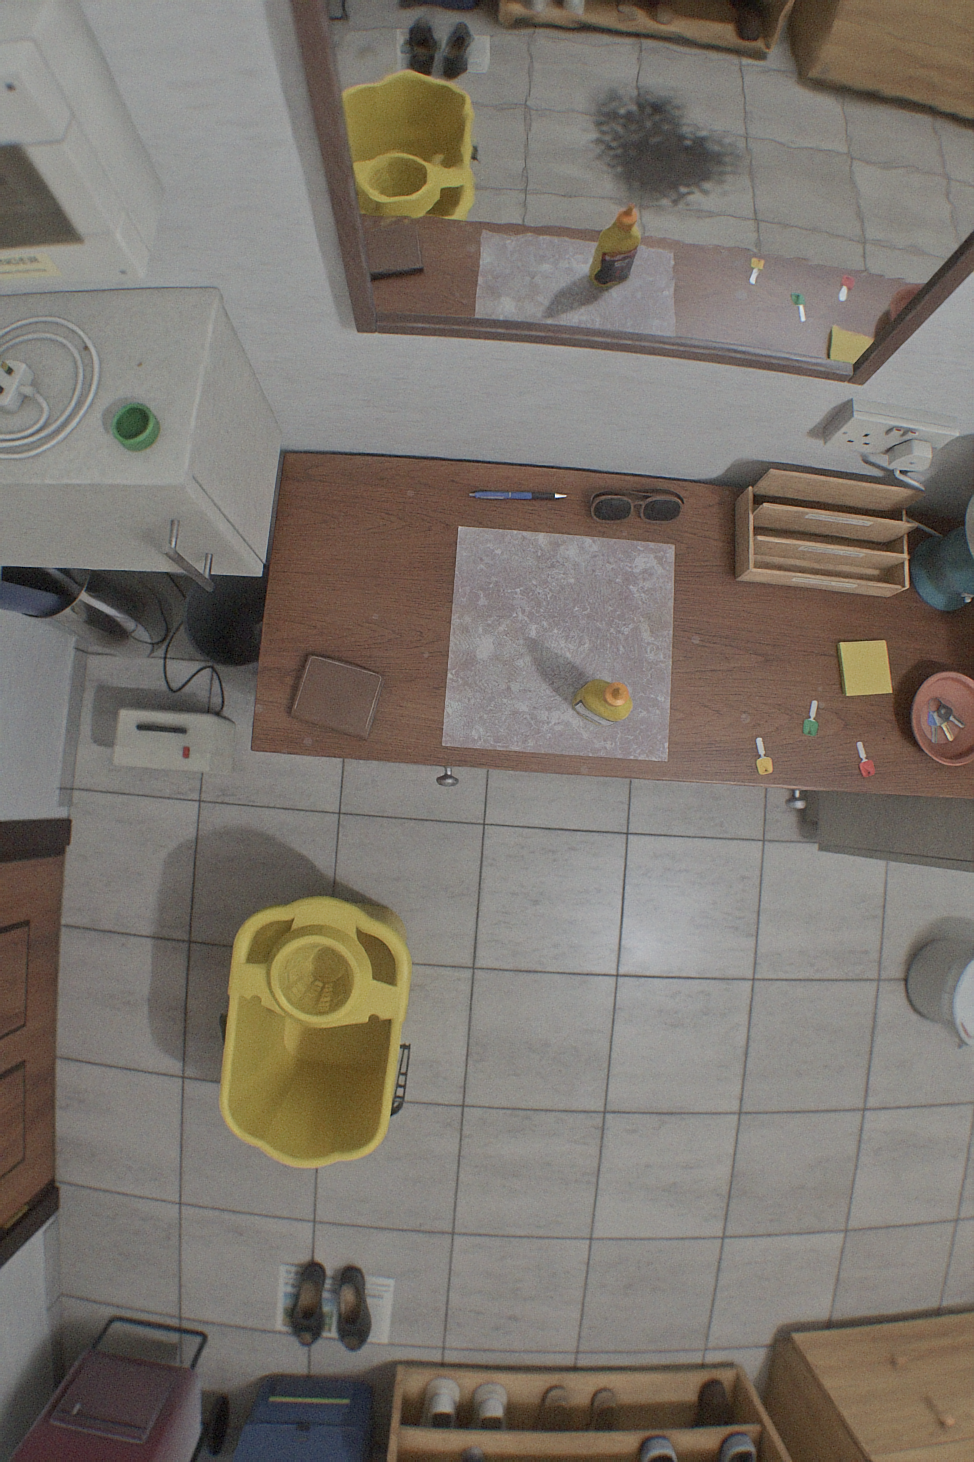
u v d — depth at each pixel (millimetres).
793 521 1070
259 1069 1599
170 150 555
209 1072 1806
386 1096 1396
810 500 1083
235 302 780
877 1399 1382
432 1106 1802
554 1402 1611
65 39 402
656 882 1862
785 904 1858
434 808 1877
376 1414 1707
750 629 1112
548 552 1120
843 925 1853
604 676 1102
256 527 1014
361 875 1860
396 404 1003
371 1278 1747
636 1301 1748
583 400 955
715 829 1876
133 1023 1816
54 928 1808
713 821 1878
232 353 833
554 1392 1648
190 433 730
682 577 1119
